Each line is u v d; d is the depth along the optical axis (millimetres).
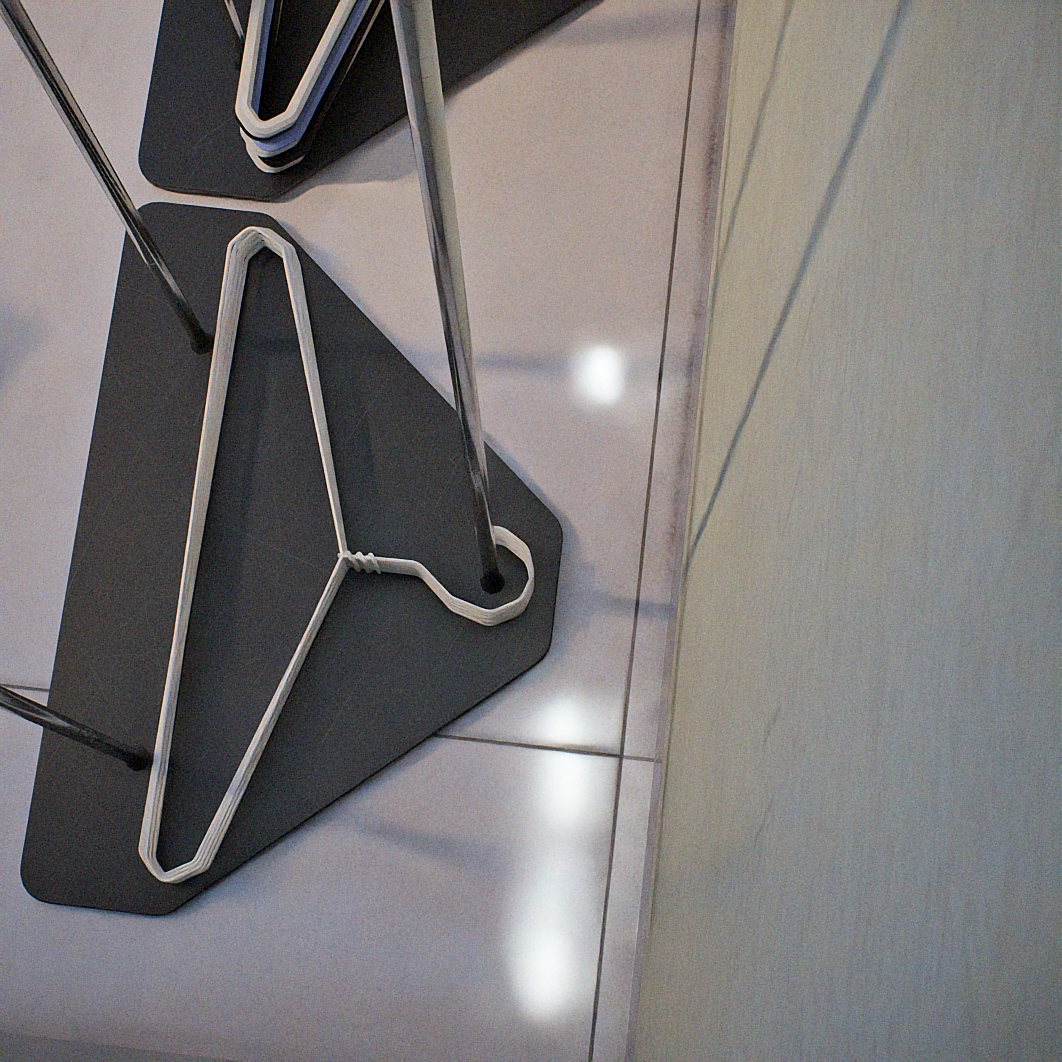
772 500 586
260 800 1143
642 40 1256
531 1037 1125
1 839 1151
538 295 1220
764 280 711
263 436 1190
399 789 1156
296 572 1172
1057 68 254
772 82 782
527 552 1138
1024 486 246
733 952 554
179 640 1141
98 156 908
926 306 338
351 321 1205
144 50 1257
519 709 1165
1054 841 213
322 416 1165
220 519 1179
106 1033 1127
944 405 310
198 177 1226
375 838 1150
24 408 1207
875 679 350
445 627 1164
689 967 711
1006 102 286
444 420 1191
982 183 298
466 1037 1125
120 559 1174
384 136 1243
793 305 587
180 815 1141
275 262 1213
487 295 1220
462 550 1174
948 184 329
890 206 398
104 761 1149
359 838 1150
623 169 1237
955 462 295
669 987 807
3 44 1259
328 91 1210
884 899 316
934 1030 265
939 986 265
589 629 1175
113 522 1179
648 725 1162
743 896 543
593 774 1156
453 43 1243
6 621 1179
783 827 466
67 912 1142
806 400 520
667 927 862
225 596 1169
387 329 1216
